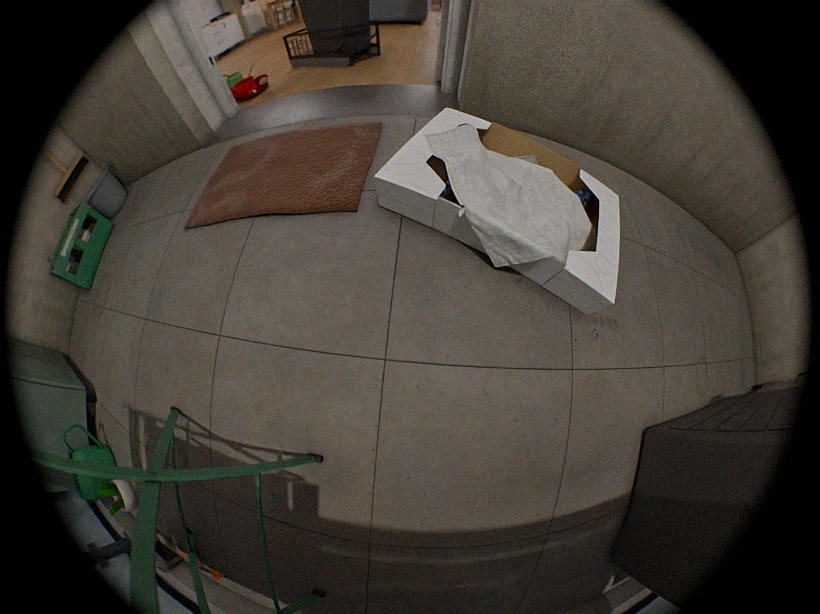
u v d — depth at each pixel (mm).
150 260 510
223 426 396
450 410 417
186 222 529
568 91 419
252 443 391
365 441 402
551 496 361
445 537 346
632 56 186
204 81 457
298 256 496
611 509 332
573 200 442
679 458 233
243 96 721
